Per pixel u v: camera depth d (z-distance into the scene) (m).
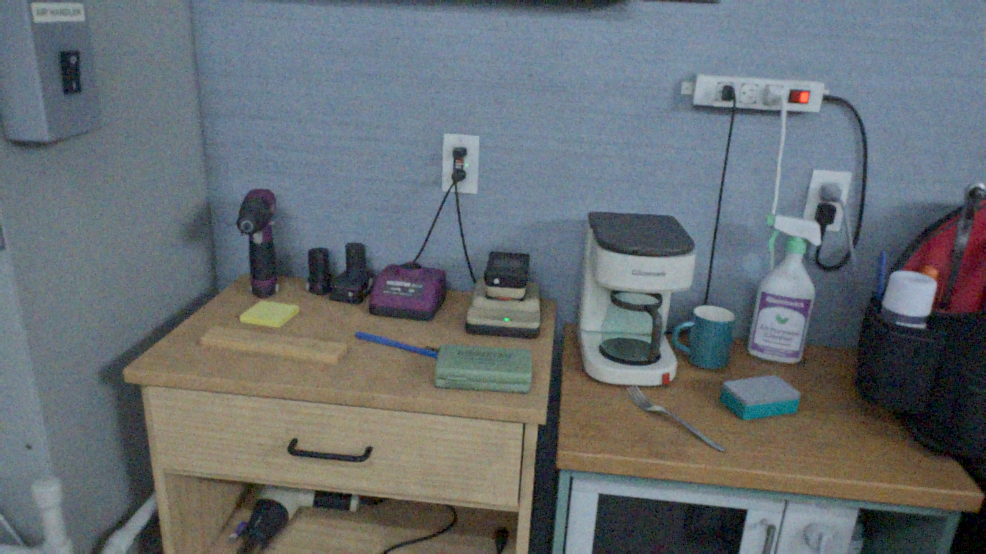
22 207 1.011
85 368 1.178
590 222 1.330
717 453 1.100
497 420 1.115
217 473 1.206
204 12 1.406
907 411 1.122
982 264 1.304
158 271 1.367
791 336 1.373
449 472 1.156
